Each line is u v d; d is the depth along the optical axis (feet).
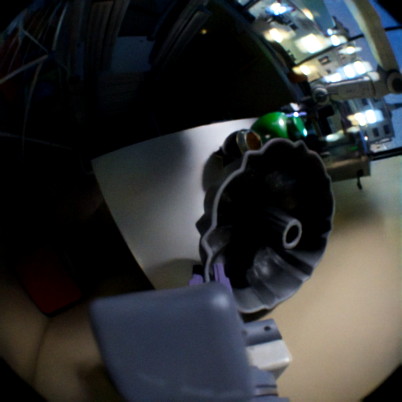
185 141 1.350
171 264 1.162
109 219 3.278
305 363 0.362
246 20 2.275
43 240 2.338
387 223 0.787
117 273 2.520
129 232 1.038
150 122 3.279
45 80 2.134
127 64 1.795
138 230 1.073
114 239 2.622
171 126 4.345
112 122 2.835
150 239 1.109
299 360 0.400
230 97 4.102
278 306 0.853
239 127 1.730
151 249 1.102
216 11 2.576
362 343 0.242
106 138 2.758
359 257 0.777
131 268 2.553
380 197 1.126
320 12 0.330
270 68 2.814
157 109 4.168
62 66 2.533
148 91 2.123
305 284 0.907
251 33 2.156
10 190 1.628
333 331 0.445
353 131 1.317
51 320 1.184
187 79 4.450
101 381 0.405
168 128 4.291
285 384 0.293
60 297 1.293
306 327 0.583
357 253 0.823
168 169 1.244
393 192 0.991
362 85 0.762
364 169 1.295
